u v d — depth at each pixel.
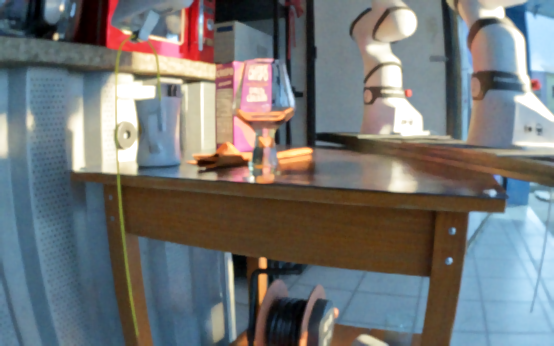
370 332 1.114
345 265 0.544
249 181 0.514
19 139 0.592
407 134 1.115
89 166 0.710
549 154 0.550
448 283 0.476
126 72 0.828
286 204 0.567
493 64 0.631
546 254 2.191
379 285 1.975
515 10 3.411
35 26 0.595
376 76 1.120
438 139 1.055
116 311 0.834
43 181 0.637
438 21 1.886
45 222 0.643
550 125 0.638
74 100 0.735
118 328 0.840
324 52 2.146
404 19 1.021
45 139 0.636
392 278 2.057
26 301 0.623
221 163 0.656
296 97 2.283
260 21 2.296
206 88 1.208
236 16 2.145
